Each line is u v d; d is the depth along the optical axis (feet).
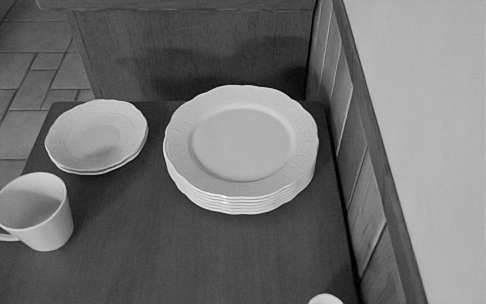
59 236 1.676
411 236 1.195
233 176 1.837
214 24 2.791
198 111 2.058
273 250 1.751
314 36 2.812
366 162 1.579
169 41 2.883
